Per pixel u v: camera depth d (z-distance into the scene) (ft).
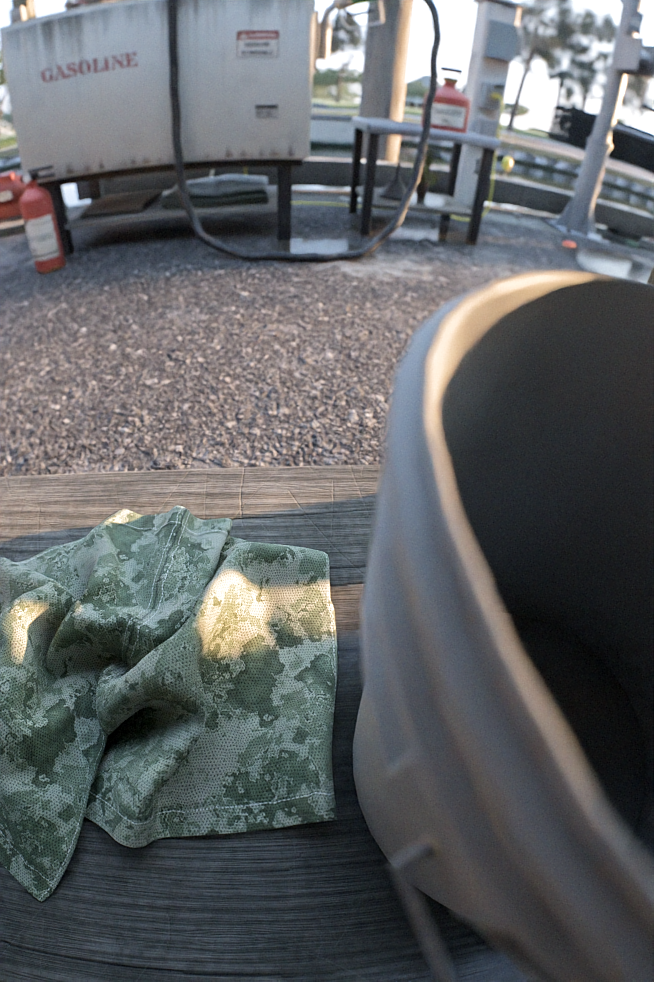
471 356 0.416
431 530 0.204
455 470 0.568
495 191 6.921
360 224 5.167
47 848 0.601
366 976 0.533
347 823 0.724
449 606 0.179
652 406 0.590
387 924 0.598
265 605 0.991
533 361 0.519
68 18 2.627
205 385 2.816
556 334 0.503
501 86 4.799
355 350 3.188
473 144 4.323
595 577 0.852
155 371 2.915
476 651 0.165
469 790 0.200
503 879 0.169
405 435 0.248
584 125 52.124
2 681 0.693
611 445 0.654
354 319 3.529
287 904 0.618
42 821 0.621
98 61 3.043
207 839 0.687
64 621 0.838
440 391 0.365
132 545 1.059
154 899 0.600
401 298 3.887
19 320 3.501
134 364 2.972
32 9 3.783
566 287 0.455
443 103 4.388
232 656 0.913
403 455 0.238
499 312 0.417
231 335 3.267
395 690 0.243
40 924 0.528
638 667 0.841
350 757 0.810
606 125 5.350
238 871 0.652
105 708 0.737
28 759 0.670
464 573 0.175
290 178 4.388
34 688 0.750
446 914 0.606
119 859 0.640
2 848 0.602
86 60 3.004
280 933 0.582
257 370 2.952
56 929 0.529
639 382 0.570
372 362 3.089
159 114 3.591
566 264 5.318
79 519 1.158
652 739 0.774
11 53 2.733
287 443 2.478
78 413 2.593
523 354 0.499
